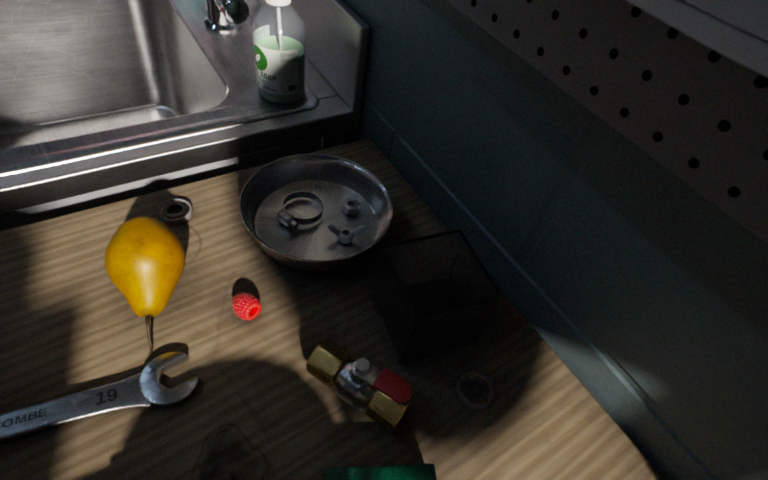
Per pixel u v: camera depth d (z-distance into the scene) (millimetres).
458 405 404
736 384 320
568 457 389
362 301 457
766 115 238
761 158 245
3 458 335
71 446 343
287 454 360
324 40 627
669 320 347
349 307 450
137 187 543
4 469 331
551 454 389
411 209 549
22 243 445
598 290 393
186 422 364
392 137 593
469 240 521
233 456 353
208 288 442
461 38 435
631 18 277
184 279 445
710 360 330
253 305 416
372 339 432
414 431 384
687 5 163
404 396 346
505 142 428
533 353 447
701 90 258
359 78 591
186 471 343
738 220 263
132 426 357
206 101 724
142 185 544
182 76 813
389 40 531
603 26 293
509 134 421
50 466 334
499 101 419
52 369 376
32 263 433
